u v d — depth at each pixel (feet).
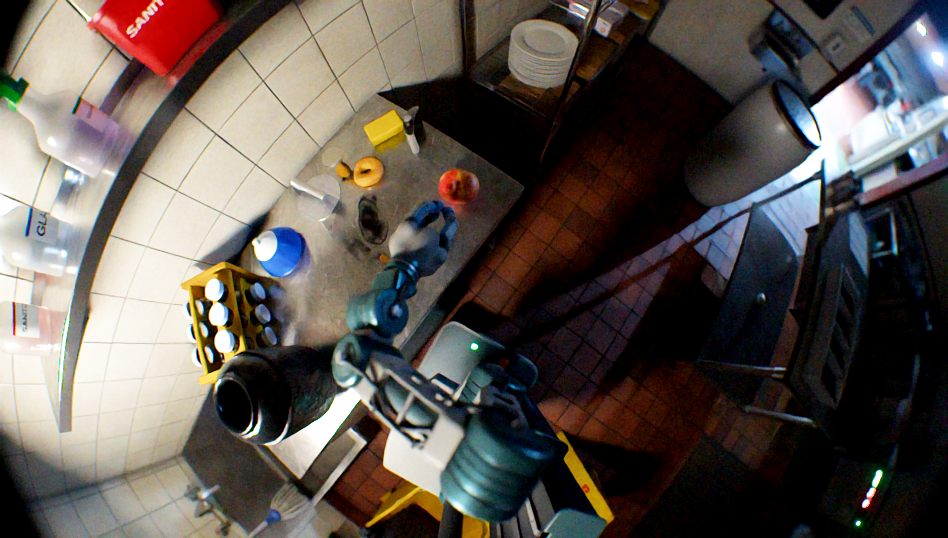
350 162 2.438
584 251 5.363
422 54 2.725
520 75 3.318
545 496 1.220
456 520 1.615
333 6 1.500
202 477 2.400
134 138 0.553
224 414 1.133
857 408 4.217
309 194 2.173
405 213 2.345
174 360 1.925
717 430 4.631
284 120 1.899
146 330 1.482
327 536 3.245
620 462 4.590
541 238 5.402
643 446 4.642
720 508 4.169
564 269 5.297
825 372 2.032
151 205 1.184
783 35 3.229
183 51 0.601
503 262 5.314
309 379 1.570
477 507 0.695
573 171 5.671
